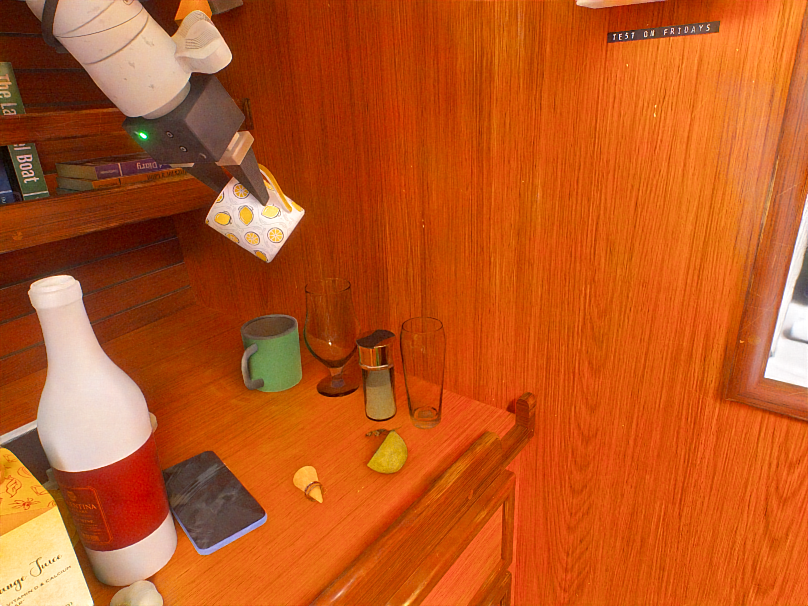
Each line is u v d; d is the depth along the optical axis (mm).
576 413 664
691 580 642
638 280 565
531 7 542
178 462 657
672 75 487
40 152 888
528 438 699
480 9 574
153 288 1067
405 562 504
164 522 505
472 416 720
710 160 490
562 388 664
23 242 637
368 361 681
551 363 662
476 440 612
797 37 427
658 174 520
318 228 840
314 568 504
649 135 514
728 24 451
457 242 689
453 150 649
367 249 790
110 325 998
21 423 751
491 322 697
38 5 398
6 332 858
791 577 568
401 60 653
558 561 761
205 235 1043
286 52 762
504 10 559
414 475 617
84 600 335
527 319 663
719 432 565
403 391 786
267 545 532
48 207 650
